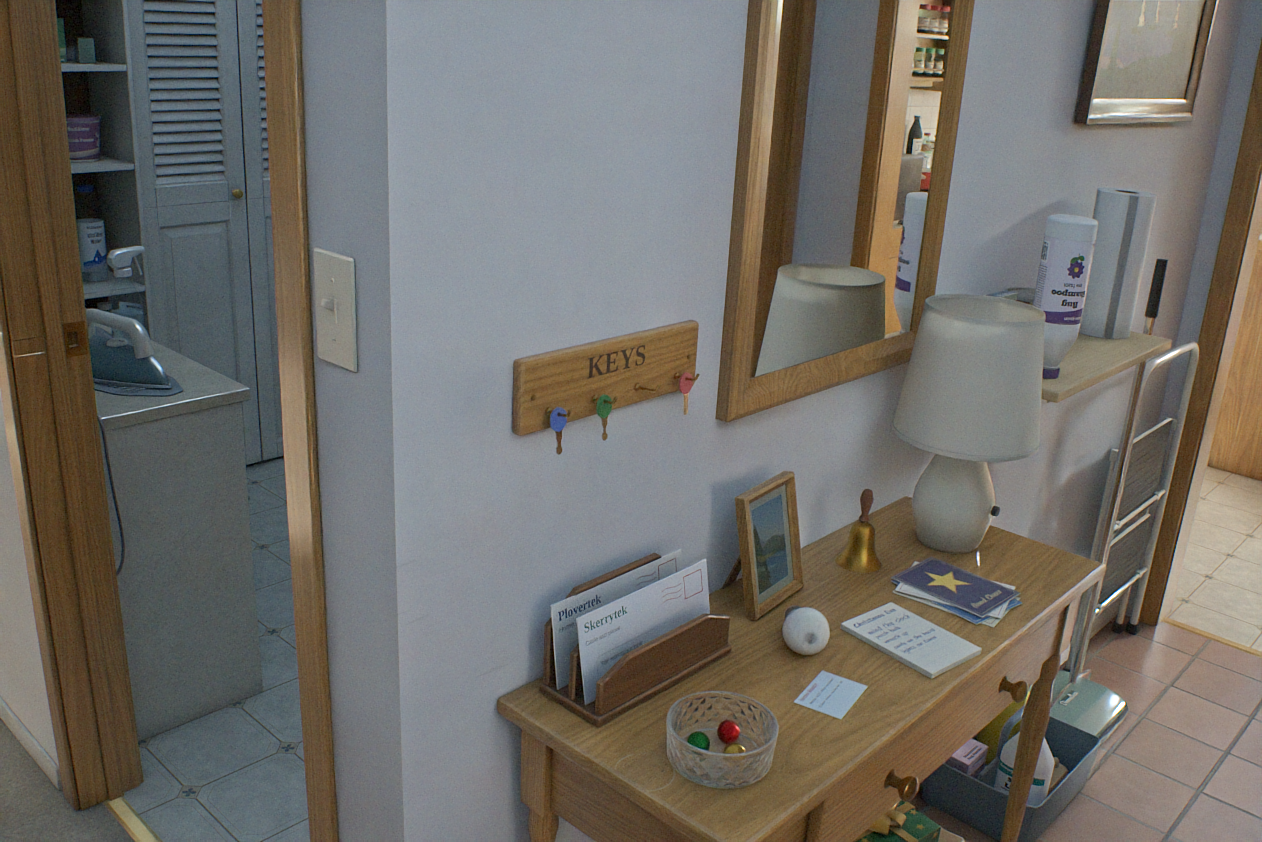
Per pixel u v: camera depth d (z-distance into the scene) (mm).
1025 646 1545
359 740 1263
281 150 1086
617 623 1284
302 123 1064
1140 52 2146
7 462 1988
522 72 1071
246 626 2503
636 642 1311
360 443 1121
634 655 1255
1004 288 2009
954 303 1712
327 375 1138
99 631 2071
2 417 1952
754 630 1461
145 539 2263
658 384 1273
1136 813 2311
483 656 1255
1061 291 1795
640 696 1282
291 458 1204
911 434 1642
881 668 1386
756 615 1480
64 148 1811
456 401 1124
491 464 1184
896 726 1269
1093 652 2943
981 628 1494
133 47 3183
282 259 1128
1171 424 2819
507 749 1331
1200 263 2812
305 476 1191
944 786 2270
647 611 1320
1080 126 2071
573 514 1303
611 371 1259
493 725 1300
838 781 1179
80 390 1935
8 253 1786
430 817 1263
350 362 1093
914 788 1285
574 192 1165
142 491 2231
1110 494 2410
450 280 1076
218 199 3506
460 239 1072
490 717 1292
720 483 1508
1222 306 2786
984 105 1770
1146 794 2374
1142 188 2405
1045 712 1770
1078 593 1629
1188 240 2747
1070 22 1924
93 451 1982
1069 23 1922
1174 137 2474
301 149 1071
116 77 2956
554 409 1187
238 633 2492
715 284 1382
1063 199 2101
